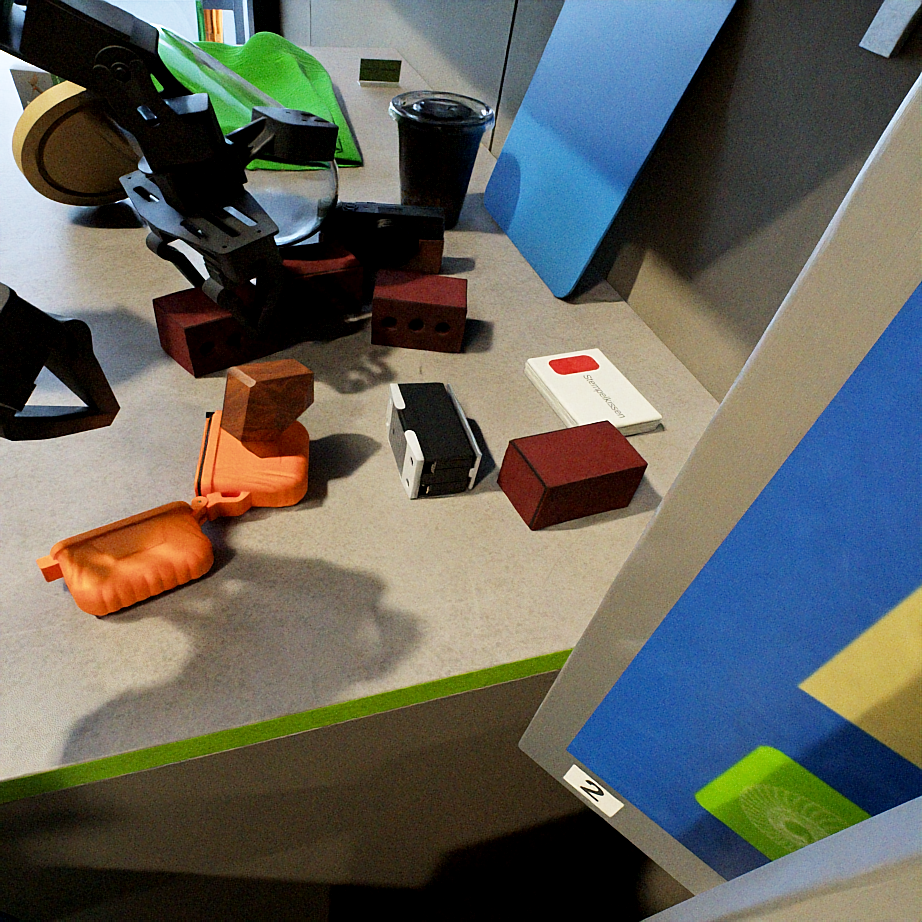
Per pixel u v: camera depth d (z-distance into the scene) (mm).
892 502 118
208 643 399
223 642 400
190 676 384
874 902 108
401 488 498
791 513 132
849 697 147
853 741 153
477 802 662
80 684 375
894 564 124
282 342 603
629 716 206
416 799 588
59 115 612
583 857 1072
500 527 482
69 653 386
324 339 613
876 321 105
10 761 344
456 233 776
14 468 474
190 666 388
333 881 758
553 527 487
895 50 412
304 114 512
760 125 519
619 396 572
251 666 392
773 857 196
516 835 862
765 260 538
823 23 458
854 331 108
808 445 122
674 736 197
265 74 986
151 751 360
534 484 460
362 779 501
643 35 594
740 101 533
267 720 373
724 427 132
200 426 520
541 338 650
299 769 446
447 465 470
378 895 916
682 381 625
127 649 391
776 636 151
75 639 392
